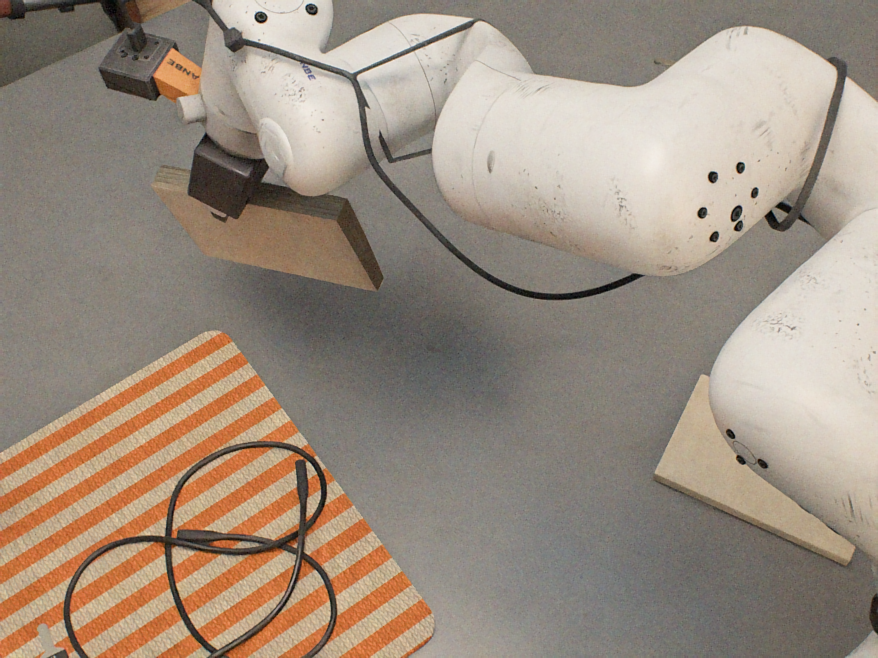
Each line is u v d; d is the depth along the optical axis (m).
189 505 1.059
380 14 1.369
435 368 1.127
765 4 1.357
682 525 1.038
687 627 0.992
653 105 0.539
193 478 1.072
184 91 0.843
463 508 1.053
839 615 0.993
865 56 1.312
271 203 0.934
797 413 0.485
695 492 1.039
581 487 1.060
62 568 1.032
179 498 1.063
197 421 1.102
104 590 1.021
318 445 1.090
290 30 0.727
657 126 0.529
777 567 1.016
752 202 0.544
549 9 1.364
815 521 1.019
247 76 0.729
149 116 1.301
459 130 0.609
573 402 1.104
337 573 1.022
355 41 0.746
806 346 0.499
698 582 1.012
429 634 0.992
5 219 1.235
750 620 0.994
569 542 1.034
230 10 0.724
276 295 1.175
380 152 0.741
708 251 0.544
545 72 1.315
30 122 1.302
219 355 1.137
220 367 1.131
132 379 1.127
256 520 1.049
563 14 1.360
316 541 1.038
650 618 0.997
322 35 0.743
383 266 1.189
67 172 1.264
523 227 0.596
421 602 1.006
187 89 0.844
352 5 1.378
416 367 1.128
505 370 1.124
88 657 0.987
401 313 1.160
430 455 1.081
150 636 0.999
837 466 0.482
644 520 1.042
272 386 1.123
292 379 1.126
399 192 0.722
